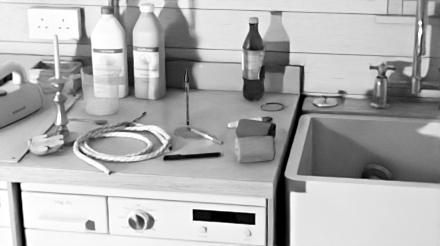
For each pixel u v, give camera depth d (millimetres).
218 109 2566
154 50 2594
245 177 2141
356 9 2584
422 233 2166
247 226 2233
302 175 2373
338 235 2206
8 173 2227
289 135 2442
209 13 2662
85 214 2299
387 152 2559
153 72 2615
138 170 2185
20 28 2779
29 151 2301
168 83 2737
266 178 2135
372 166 2546
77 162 2234
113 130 2411
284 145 2326
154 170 2184
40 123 2467
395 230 2175
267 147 2205
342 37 2618
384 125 2536
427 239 2169
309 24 2622
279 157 2248
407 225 2166
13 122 2455
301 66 2667
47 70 2683
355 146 2569
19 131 2415
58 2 2731
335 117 2556
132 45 2736
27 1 2746
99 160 2244
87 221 2296
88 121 2491
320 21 2613
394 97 2650
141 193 2255
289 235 2236
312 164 2608
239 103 2610
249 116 2512
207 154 2247
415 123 2519
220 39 2682
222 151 2287
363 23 2594
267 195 2128
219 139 2361
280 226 2361
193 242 2278
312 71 2666
